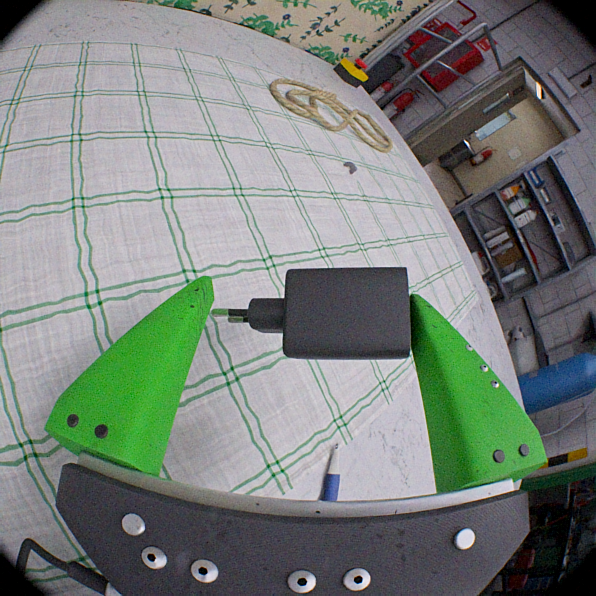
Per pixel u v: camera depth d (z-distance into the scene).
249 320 0.126
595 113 1.266
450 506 0.054
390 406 0.281
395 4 0.500
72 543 0.084
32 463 0.093
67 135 0.168
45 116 0.155
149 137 0.221
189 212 0.222
